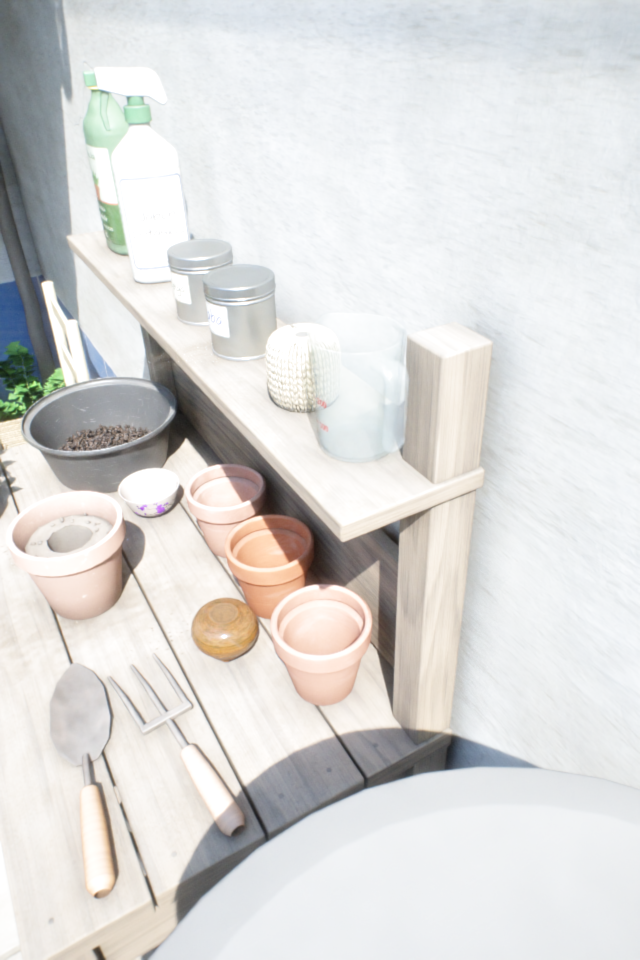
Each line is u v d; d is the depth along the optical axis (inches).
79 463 46.59
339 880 14.77
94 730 33.25
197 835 29.20
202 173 40.63
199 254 34.08
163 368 54.99
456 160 21.94
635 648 21.68
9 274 112.38
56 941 26.17
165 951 14.09
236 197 37.48
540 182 19.33
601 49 16.57
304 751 32.20
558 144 18.43
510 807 15.95
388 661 35.59
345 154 27.21
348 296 30.35
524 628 26.50
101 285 75.69
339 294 30.98
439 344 21.85
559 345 20.55
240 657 36.77
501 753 30.98
